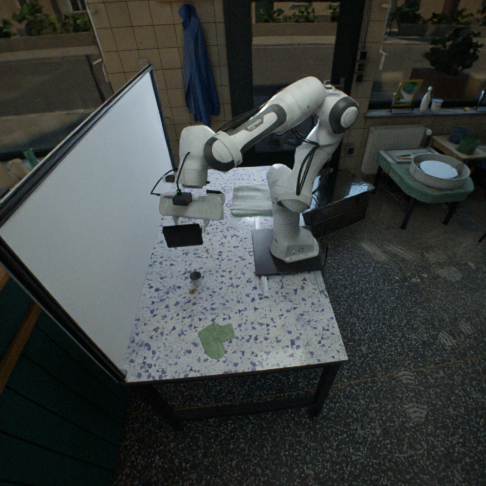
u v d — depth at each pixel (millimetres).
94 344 732
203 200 841
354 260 2270
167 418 1216
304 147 991
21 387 785
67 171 706
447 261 2251
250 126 745
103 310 834
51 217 633
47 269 606
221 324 1045
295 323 1047
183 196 778
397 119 2757
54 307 590
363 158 2969
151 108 1463
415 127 2727
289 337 1005
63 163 691
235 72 2245
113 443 1255
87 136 813
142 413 1443
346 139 2829
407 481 1222
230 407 1279
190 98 2318
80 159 770
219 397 1509
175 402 1487
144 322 1049
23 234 543
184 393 1523
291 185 997
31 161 983
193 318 1064
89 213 801
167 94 2299
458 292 2019
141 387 948
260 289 1166
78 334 667
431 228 2562
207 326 1025
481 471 1239
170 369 917
